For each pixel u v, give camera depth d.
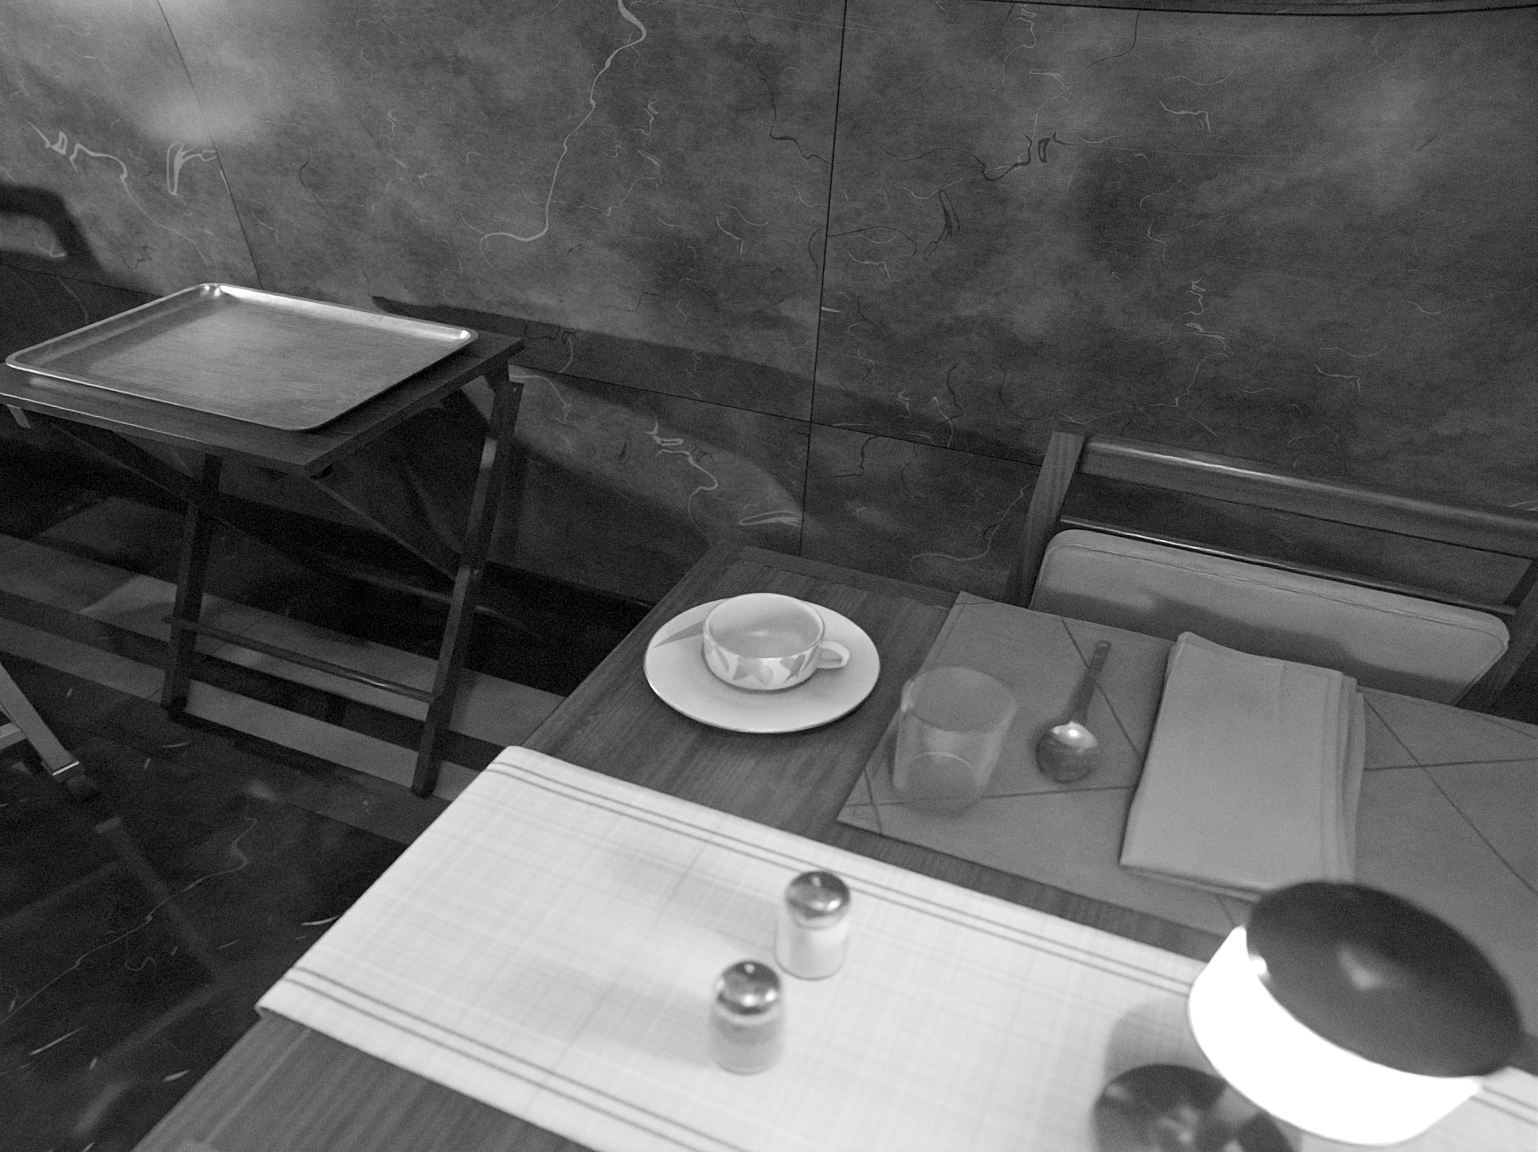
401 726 1.736
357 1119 0.548
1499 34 0.935
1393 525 0.883
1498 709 1.379
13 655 1.863
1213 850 0.677
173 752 1.679
